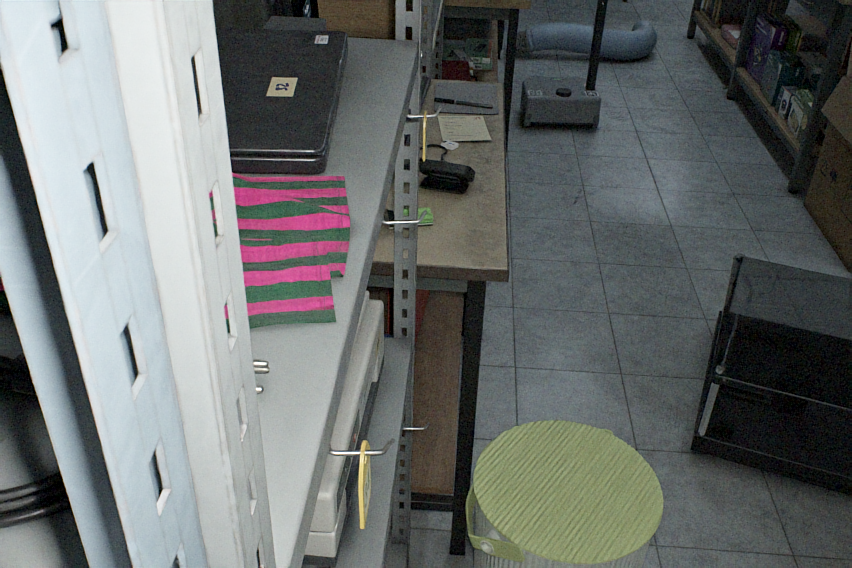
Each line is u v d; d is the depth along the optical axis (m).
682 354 2.425
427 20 2.085
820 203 3.097
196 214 0.221
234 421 0.272
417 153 1.163
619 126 3.873
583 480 1.502
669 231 3.042
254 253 0.626
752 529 1.887
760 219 3.143
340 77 0.928
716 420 2.010
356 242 0.659
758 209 3.211
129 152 0.175
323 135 0.766
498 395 2.246
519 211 3.136
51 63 0.141
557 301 2.635
